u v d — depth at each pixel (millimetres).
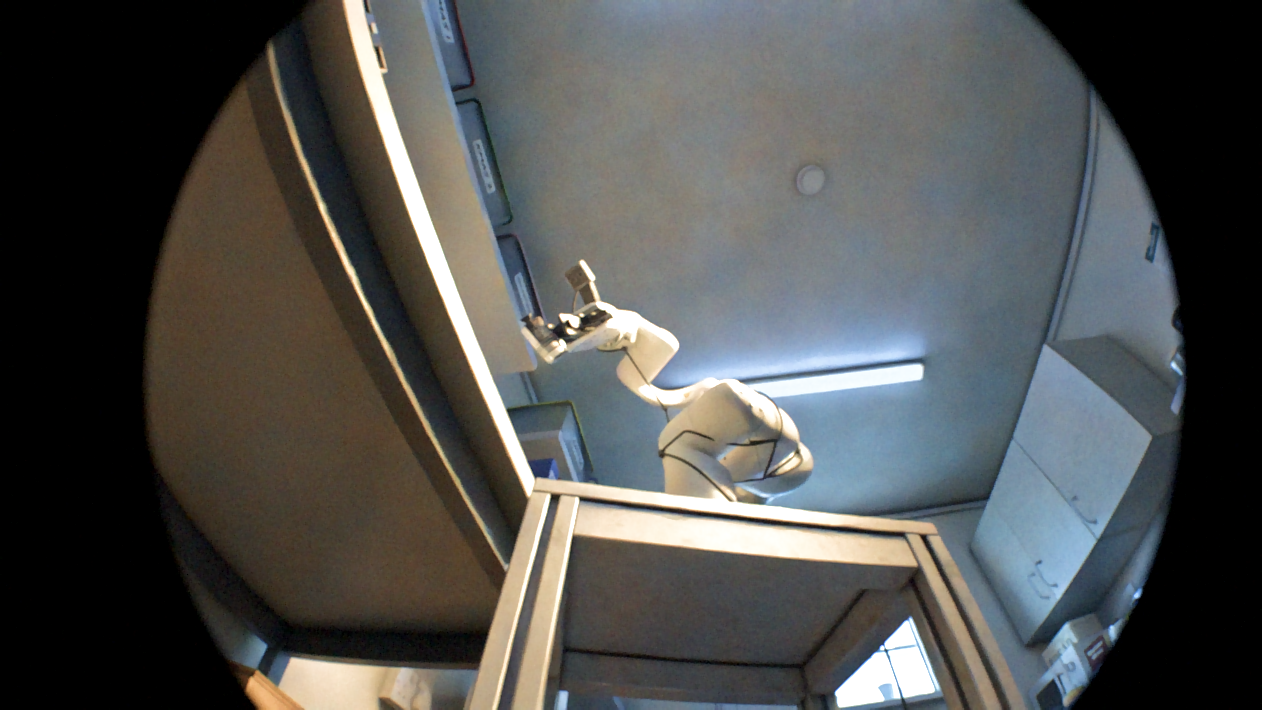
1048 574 1689
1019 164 1568
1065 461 1575
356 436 435
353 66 262
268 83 224
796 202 1677
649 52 1409
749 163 1603
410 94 971
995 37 1329
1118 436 1297
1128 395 1310
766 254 1787
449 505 419
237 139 280
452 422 412
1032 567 1799
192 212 306
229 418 424
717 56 1415
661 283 1853
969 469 2442
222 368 390
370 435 434
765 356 2042
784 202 1677
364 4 532
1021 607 1877
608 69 1437
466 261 1198
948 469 2439
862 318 1938
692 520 379
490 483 468
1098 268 1602
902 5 1305
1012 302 1886
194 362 386
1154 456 1187
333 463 456
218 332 368
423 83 959
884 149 1565
